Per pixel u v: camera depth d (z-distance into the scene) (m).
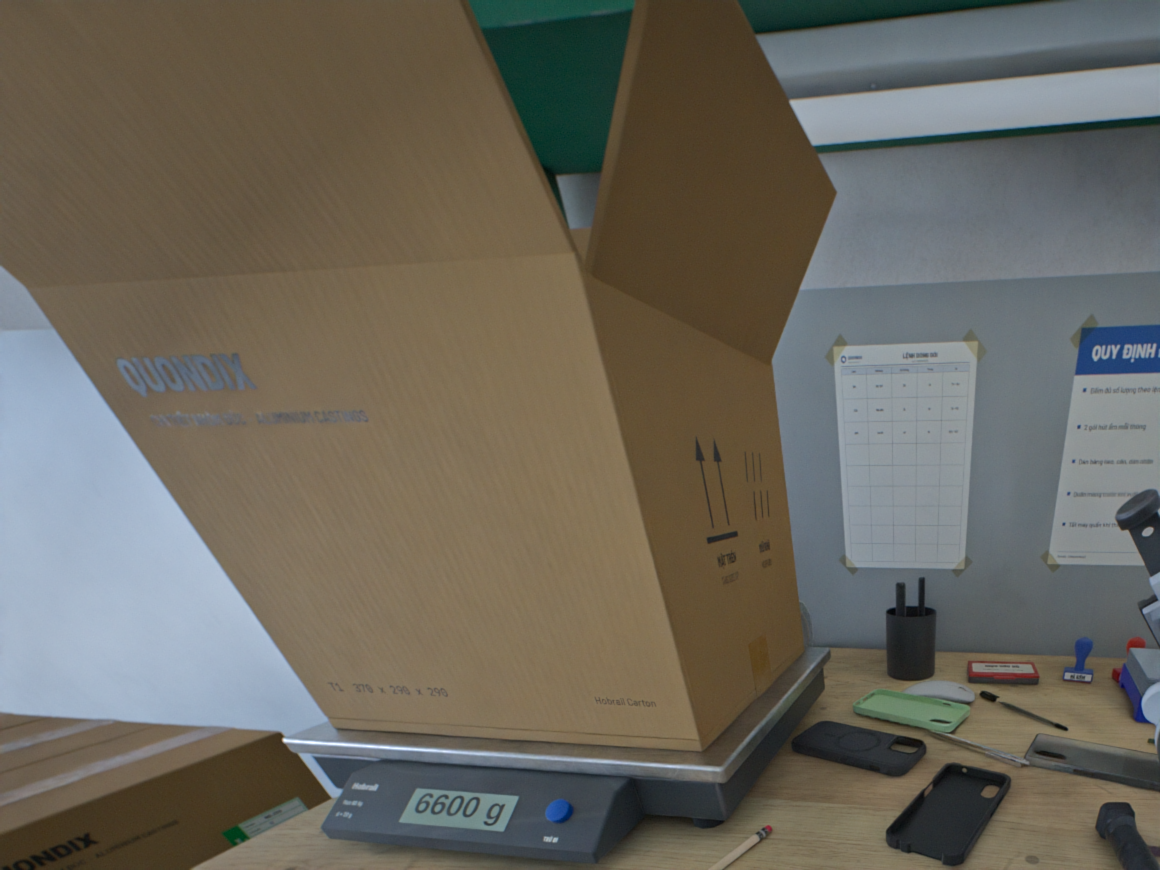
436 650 0.420
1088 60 0.442
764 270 0.414
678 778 0.429
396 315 0.296
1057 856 0.434
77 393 0.914
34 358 0.891
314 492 0.361
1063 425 0.744
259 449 0.349
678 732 0.431
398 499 0.355
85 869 0.627
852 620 0.946
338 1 0.210
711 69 0.272
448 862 0.431
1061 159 0.605
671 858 0.434
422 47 0.217
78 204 0.277
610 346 0.299
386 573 0.388
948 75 0.458
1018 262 0.658
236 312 0.306
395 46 0.218
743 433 0.469
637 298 0.318
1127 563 0.831
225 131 0.246
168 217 0.277
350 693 0.458
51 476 1.010
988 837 0.457
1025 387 0.726
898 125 0.474
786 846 0.448
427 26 0.213
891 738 0.603
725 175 0.322
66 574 1.135
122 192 0.270
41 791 0.645
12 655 1.296
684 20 0.245
